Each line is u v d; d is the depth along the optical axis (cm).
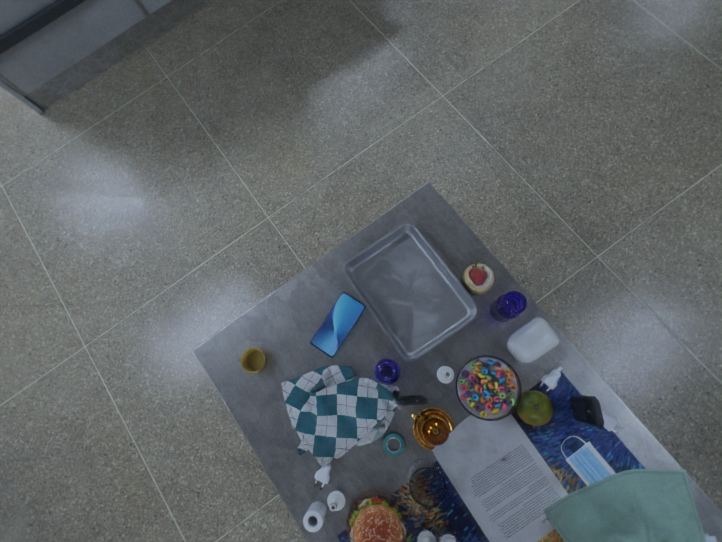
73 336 214.8
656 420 177.9
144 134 240.4
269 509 185.2
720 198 197.6
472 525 98.5
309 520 97.2
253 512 185.6
